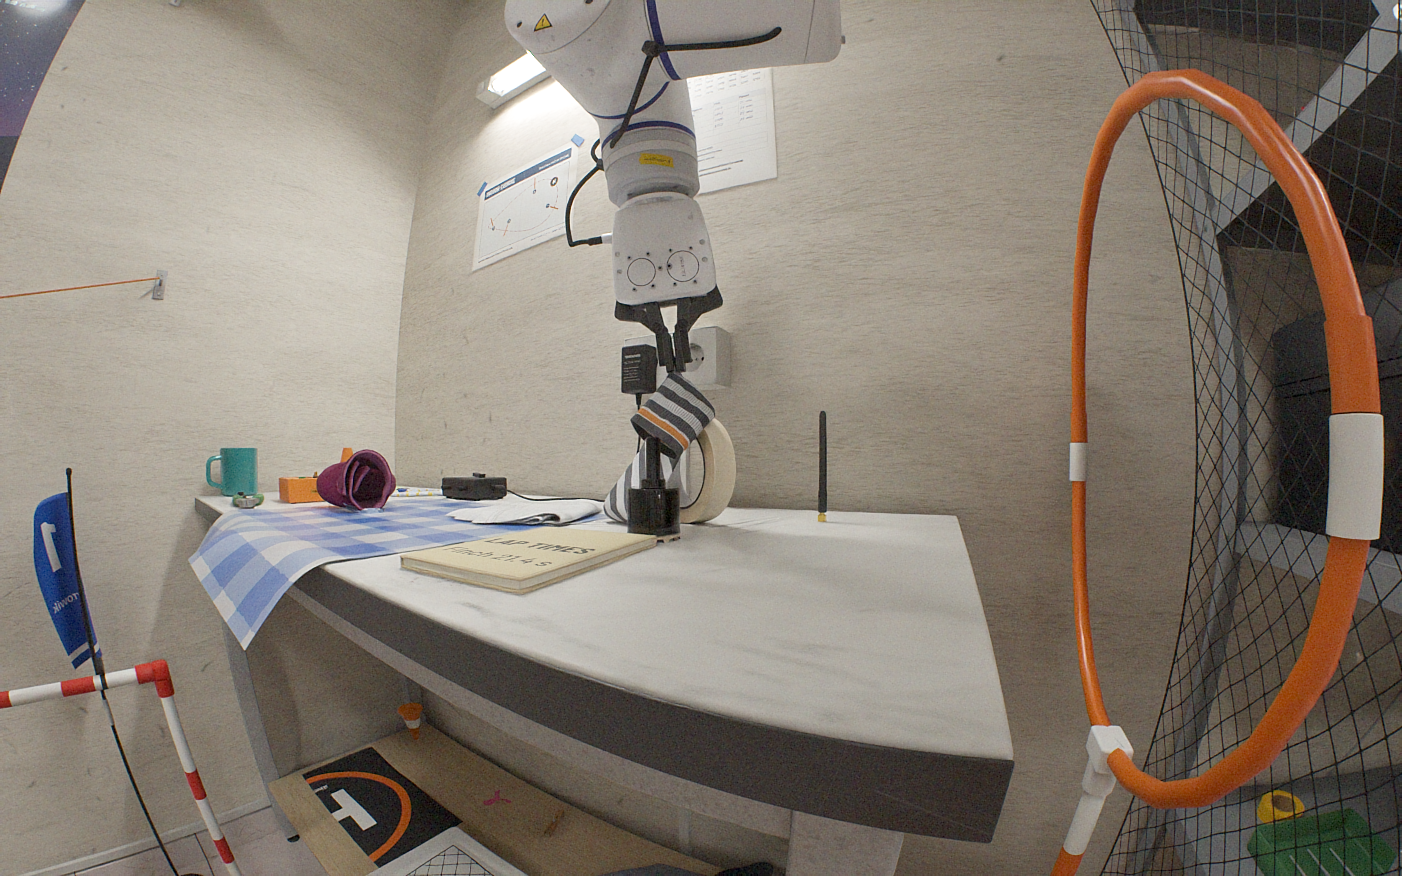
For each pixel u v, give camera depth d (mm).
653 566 293
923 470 545
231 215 664
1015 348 486
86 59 263
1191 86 112
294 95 711
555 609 204
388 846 603
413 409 1049
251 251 723
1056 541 470
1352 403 66
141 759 479
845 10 538
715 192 660
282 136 718
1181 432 390
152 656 550
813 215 593
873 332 567
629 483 475
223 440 717
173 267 577
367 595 215
